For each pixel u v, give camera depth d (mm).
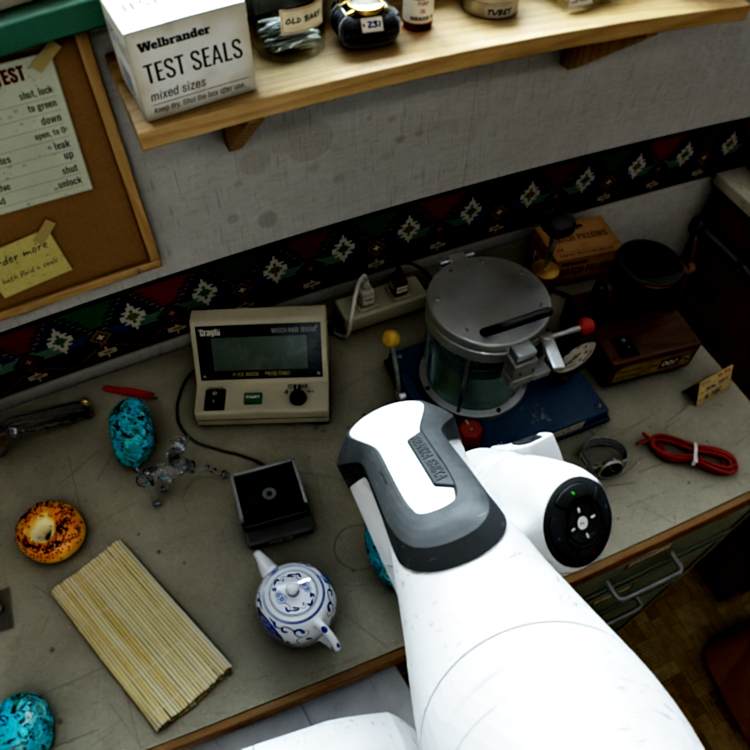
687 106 1041
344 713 845
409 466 419
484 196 1056
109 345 1017
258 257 989
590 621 288
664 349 955
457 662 284
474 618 300
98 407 1024
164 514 925
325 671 806
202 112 590
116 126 725
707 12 679
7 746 713
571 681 235
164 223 876
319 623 757
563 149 1029
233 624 841
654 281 890
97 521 924
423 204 1023
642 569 1013
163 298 983
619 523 884
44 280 860
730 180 1191
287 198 919
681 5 682
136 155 780
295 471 865
